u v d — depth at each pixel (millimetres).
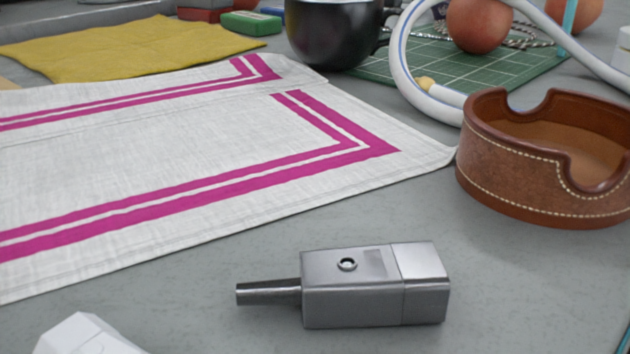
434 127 409
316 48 502
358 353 204
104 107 449
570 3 556
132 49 622
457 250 264
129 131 402
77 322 191
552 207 275
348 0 565
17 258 258
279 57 566
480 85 492
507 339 209
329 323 212
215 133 396
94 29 722
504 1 537
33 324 219
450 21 574
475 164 303
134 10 829
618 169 264
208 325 219
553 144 346
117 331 195
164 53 601
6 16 759
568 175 263
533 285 239
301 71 534
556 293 234
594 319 218
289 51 620
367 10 486
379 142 381
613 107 325
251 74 526
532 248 265
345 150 367
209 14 748
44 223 287
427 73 526
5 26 695
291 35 516
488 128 287
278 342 210
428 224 286
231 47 618
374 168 342
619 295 231
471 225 285
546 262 254
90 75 526
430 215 294
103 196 312
